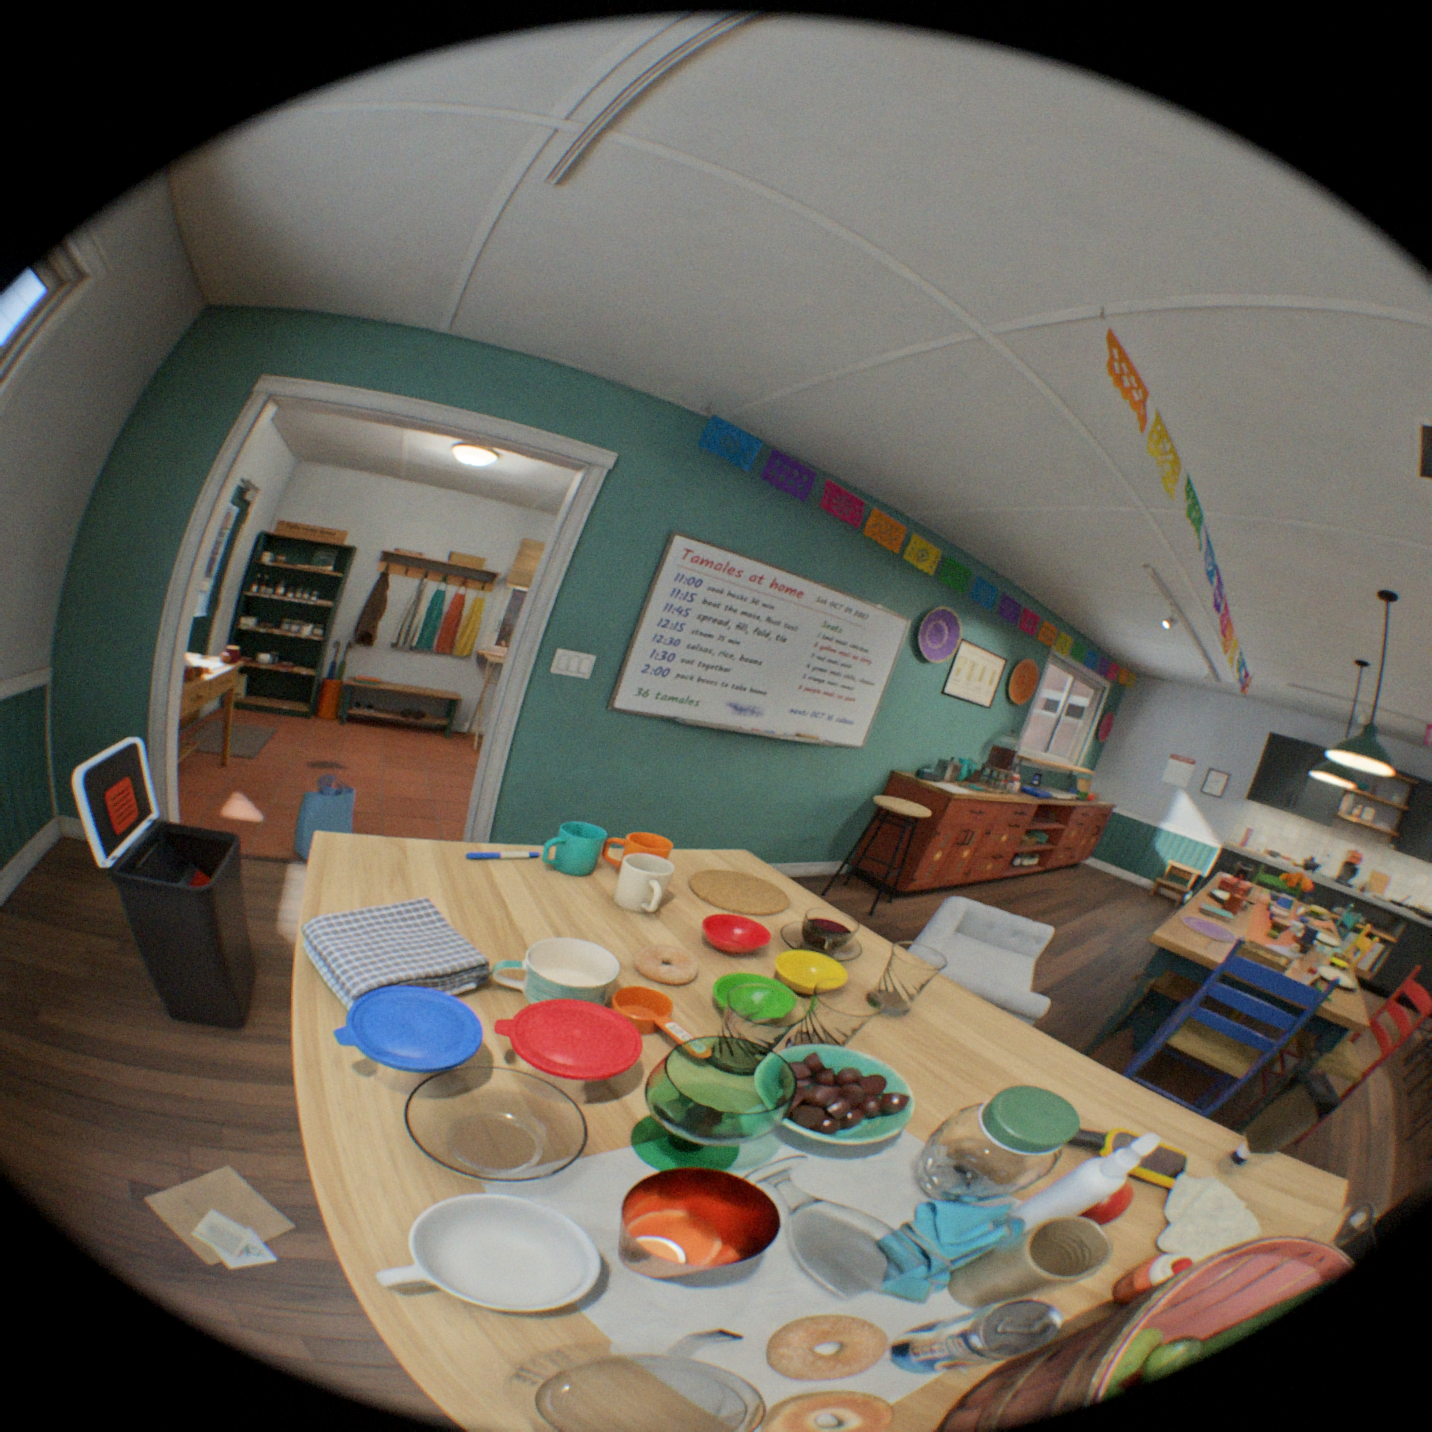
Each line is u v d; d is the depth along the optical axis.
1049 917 3.284
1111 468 1.447
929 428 1.651
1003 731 3.970
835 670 2.835
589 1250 0.175
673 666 2.355
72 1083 0.311
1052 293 0.681
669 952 0.701
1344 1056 0.774
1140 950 2.825
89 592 0.998
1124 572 2.437
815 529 2.487
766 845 3.038
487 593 4.598
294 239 0.498
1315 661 2.246
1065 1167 0.330
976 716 3.695
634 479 1.972
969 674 3.486
